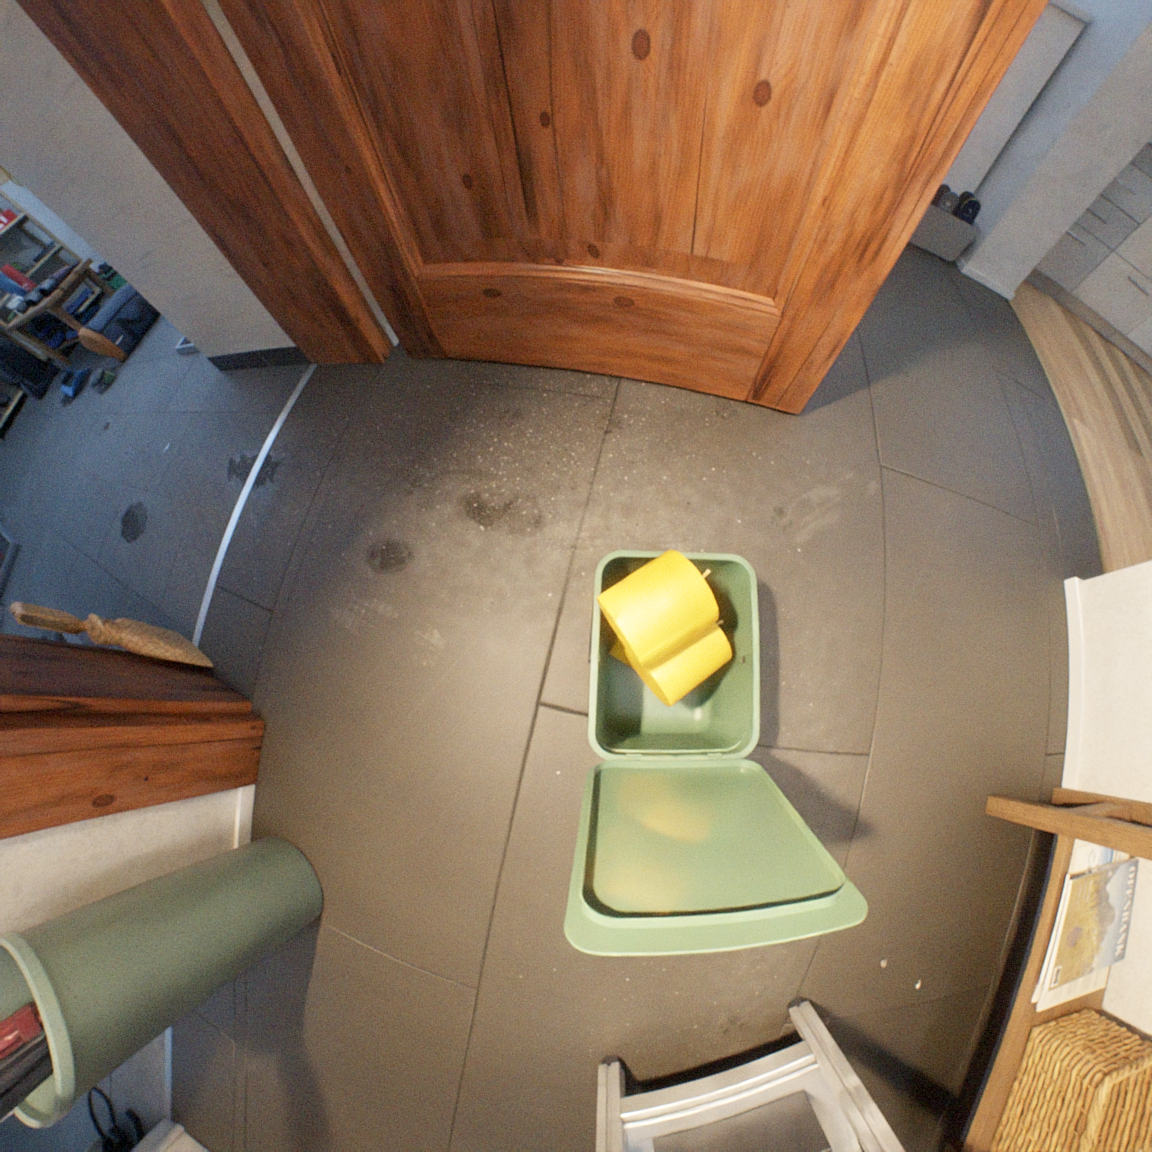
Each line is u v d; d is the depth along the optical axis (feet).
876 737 1.877
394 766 1.860
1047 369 2.915
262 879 1.245
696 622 1.306
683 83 0.781
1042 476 2.420
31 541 2.339
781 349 1.950
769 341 1.924
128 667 1.268
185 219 1.139
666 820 0.962
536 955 1.535
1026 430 2.574
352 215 1.408
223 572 2.187
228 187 1.034
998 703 1.877
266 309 2.037
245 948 0.893
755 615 1.481
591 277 1.794
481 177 1.265
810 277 1.460
